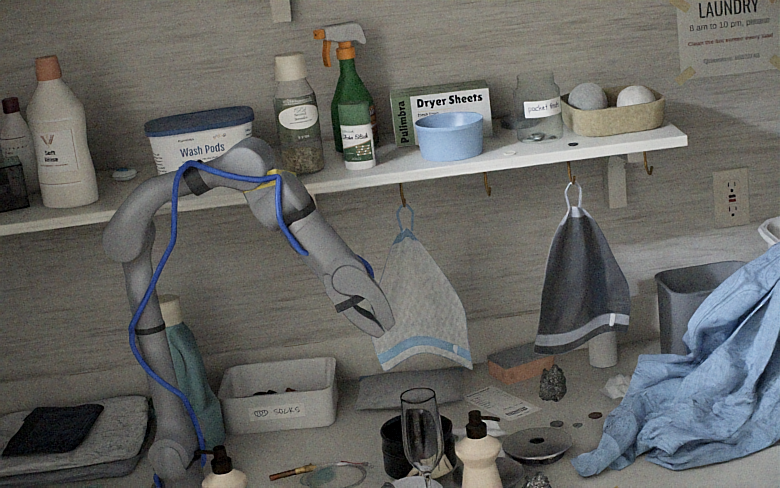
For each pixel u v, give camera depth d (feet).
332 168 7.765
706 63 8.475
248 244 8.598
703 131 8.606
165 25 8.168
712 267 8.341
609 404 8.067
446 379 8.335
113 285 8.609
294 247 6.718
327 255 6.742
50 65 7.429
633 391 7.762
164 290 8.644
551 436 7.563
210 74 8.274
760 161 8.691
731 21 8.409
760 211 8.789
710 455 7.139
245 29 8.212
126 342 8.724
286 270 8.665
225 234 8.568
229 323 8.739
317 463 7.778
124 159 8.384
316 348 8.761
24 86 8.207
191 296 8.668
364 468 7.611
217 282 8.654
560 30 8.355
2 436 8.352
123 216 6.811
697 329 7.430
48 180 7.572
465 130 7.559
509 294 8.823
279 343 8.802
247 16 8.190
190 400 7.943
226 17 8.182
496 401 8.295
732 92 8.546
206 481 6.772
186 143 7.615
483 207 8.643
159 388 7.128
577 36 8.373
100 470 7.827
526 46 8.368
